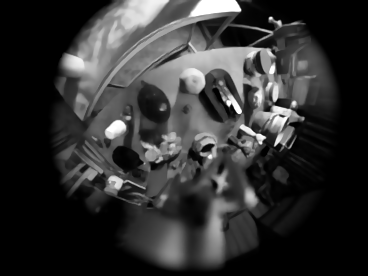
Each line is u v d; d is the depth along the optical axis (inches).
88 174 4.13
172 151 7.94
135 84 5.03
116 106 5.06
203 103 7.68
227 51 5.83
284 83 10.62
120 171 7.54
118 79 25.32
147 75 5.08
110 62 4.87
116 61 5.20
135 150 7.45
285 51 4.75
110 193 5.39
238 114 8.49
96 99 6.46
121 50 4.80
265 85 9.31
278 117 7.21
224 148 9.53
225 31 27.79
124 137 6.44
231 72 7.02
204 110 8.03
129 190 10.49
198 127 8.67
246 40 25.70
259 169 41.95
